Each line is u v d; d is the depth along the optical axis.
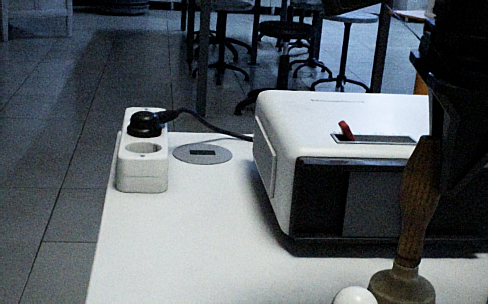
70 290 1.898
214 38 5.299
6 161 2.823
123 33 5.999
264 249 0.600
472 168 0.395
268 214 0.672
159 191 0.704
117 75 4.437
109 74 4.450
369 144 0.591
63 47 5.220
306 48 5.850
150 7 7.788
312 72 4.912
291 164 0.577
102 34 5.880
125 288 0.523
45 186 2.596
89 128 3.321
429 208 0.418
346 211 0.576
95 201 2.490
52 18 6.561
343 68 4.277
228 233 0.626
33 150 2.970
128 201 0.681
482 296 0.545
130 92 4.037
